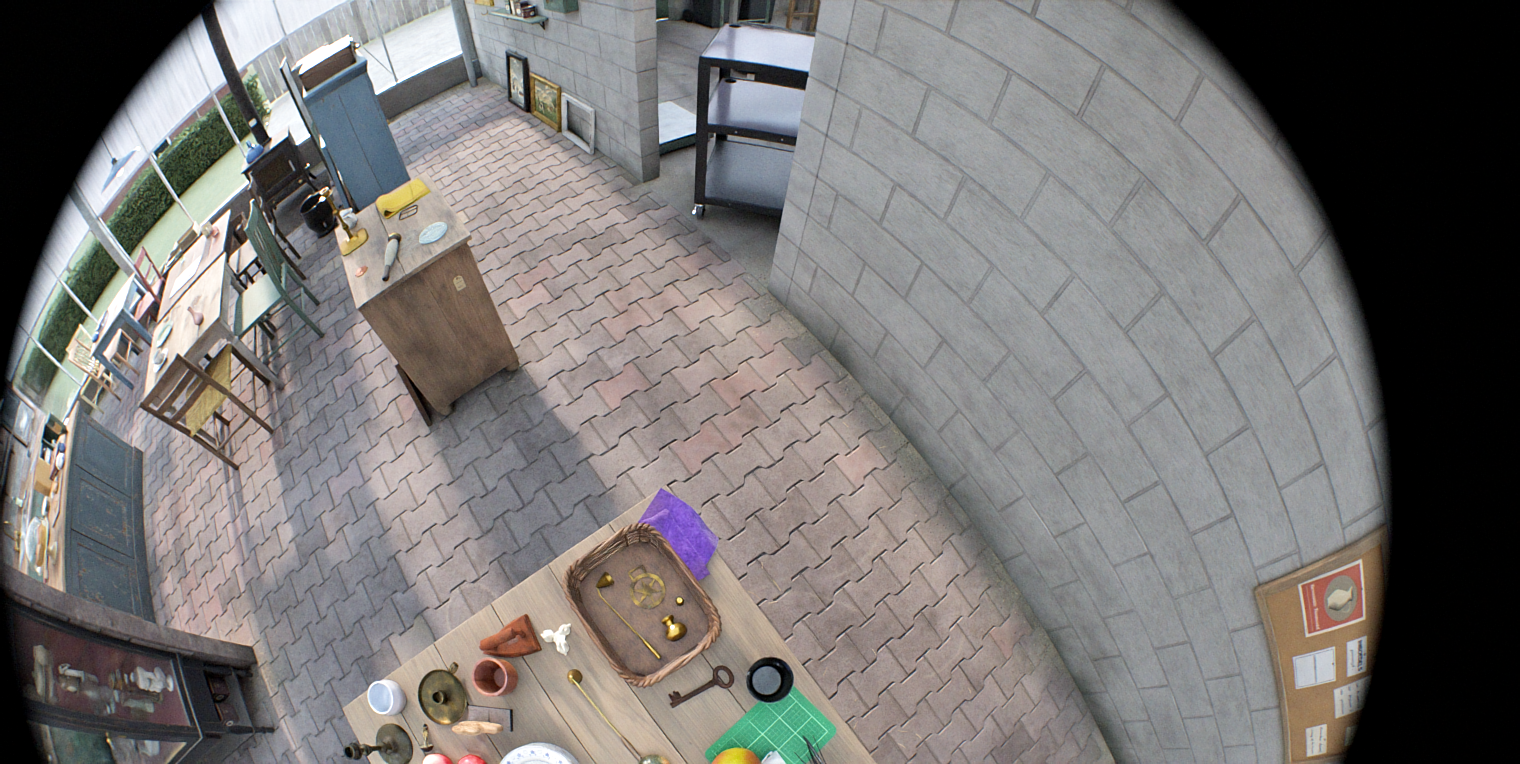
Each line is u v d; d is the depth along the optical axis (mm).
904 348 1787
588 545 1148
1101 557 1367
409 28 4709
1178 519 977
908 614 1883
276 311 2162
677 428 2102
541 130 2864
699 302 2310
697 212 2417
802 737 1023
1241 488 704
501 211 2545
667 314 2284
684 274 2365
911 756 1708
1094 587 1456
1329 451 347
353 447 2064
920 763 1698
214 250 1670
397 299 1415
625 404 2133
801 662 1827
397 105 3082
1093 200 751
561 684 1052
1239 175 301
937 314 1524
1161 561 1097
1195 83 237
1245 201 330
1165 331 772
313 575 1870
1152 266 707
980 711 1756
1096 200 743
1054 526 1539
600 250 2418
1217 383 677
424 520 1963
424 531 1951
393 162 2072
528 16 1910
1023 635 1853
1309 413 394
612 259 2397
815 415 2135
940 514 2011
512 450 2063
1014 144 840
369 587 1868
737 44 1562
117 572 1447
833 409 2145
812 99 1274
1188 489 903
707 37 3567
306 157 2835
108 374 2280
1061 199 836
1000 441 1598
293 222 2688
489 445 2076
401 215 1444
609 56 1875
